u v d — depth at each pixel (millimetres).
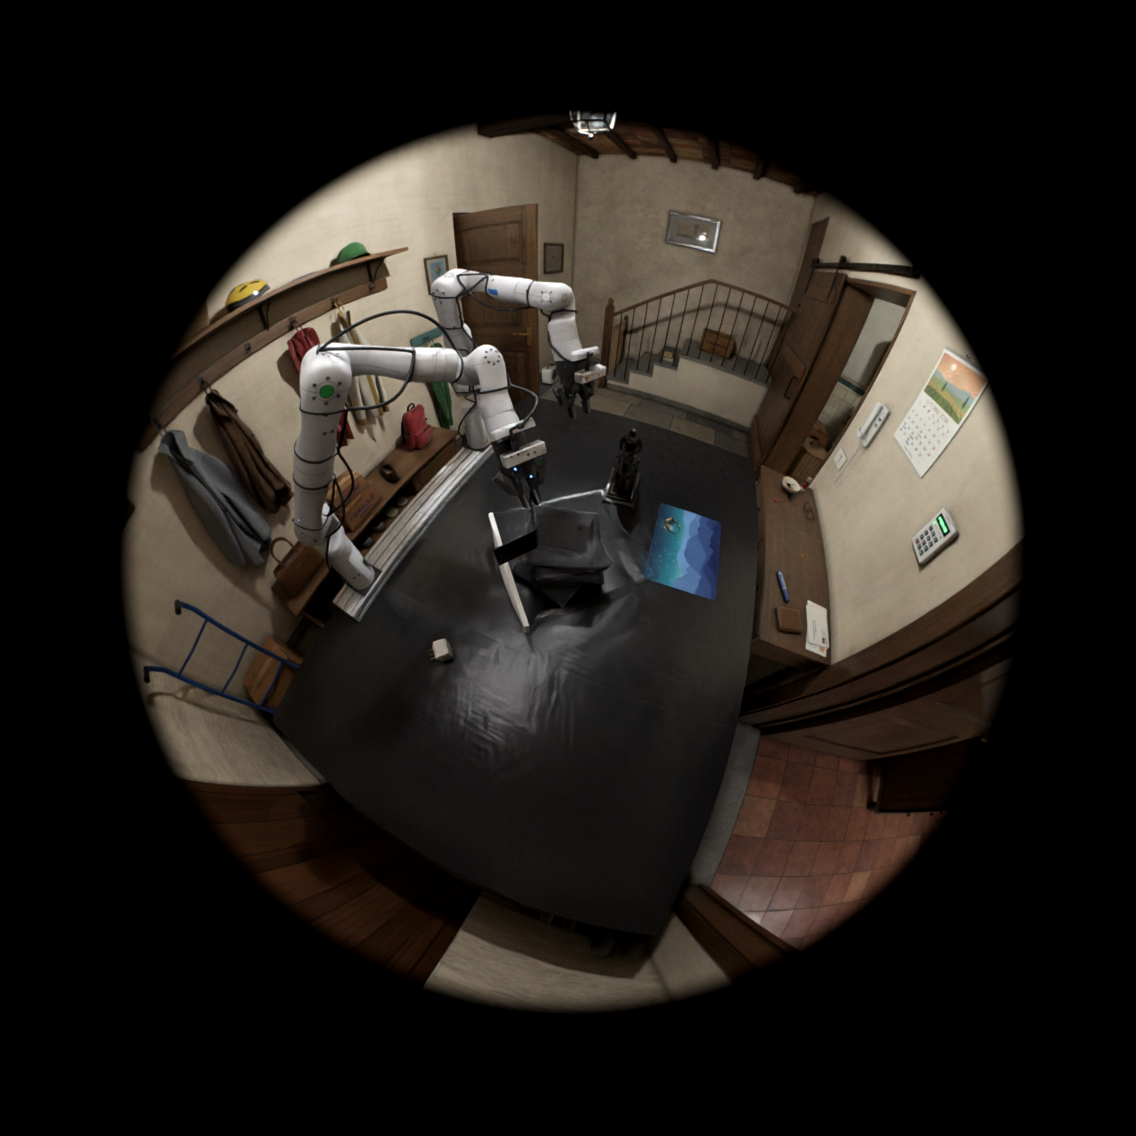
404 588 882
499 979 341
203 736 545
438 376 472
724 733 676
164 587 585
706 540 1026
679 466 1249
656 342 3410
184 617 716
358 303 1092
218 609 941
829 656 866
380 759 599
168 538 584
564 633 830
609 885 460
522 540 662
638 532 1033
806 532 1198
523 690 739
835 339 1302
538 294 522
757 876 919
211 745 555
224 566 953
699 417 3242
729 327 2813
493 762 633
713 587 922
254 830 406
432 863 982
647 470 1218
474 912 709
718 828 1133
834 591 986
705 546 1011
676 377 3008
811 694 895
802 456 2263
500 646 801
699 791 594
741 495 1174
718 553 997
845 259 811
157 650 529
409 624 818
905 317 499
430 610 847
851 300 1004
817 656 869
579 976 430
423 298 1483
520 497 663
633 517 1069
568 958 541
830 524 1142
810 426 1945
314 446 399
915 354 504
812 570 1079
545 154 1180
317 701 655
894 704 620
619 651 805
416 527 965
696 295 2656
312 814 768
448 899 741
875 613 699
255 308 572
